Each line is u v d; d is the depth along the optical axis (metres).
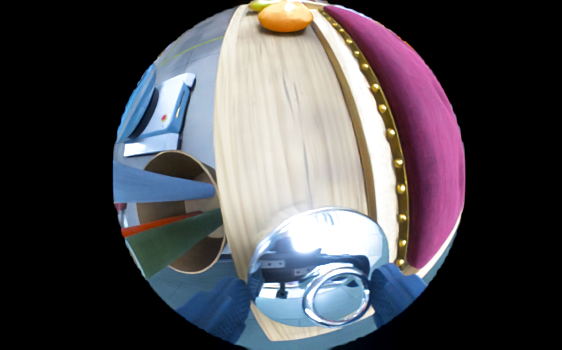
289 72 0.156
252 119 0.146
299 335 0.129
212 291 0.056
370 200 0.146
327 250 0.078
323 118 0.155
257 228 0.139
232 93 0.146
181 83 0.709
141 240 0.148
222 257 0.805
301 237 0.079
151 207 0.489
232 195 0.139
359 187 0.153
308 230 0.080
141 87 0.353
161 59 0.886
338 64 0.149
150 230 0.202
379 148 0.141
